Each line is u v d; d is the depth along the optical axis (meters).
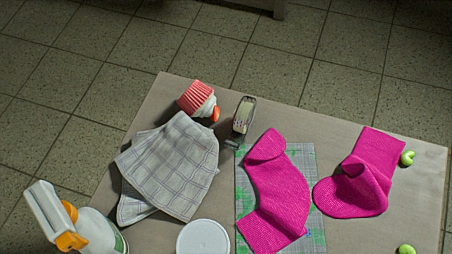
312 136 0.664
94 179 1.451
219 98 0.714
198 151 0.598
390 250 0.566
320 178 0.627
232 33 1.759
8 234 1.369
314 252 0.569
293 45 1.703
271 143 0.646
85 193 1.426
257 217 0.596
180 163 0.606
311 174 0.629
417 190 0.607
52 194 0.419
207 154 0.597
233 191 0.625
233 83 1.624
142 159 0.633
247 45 1.719
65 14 1.886
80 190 1.433
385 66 1.618
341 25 1.741
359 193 0.605
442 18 1.724
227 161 0.651
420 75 1.585
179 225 0.604
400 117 1.497
